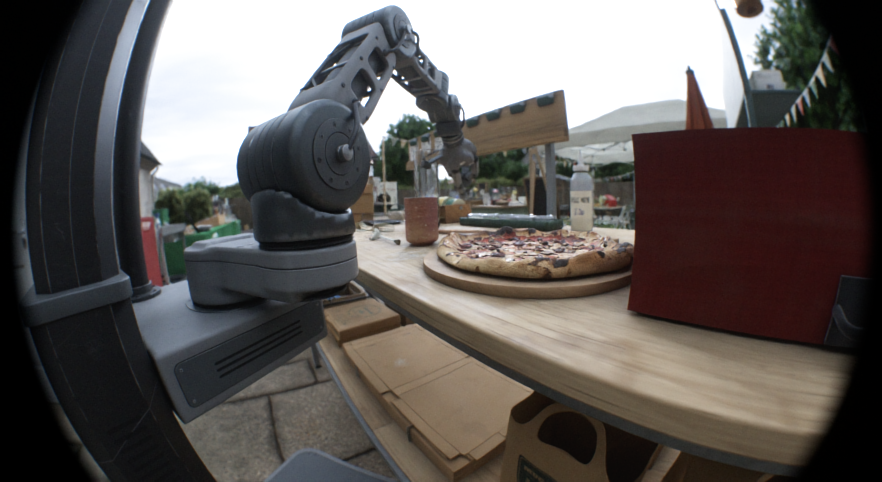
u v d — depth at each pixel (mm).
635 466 331
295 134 196
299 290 226
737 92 489
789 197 79
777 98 331
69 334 57
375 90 317
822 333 51
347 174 254
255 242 282
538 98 761
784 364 64
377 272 357
